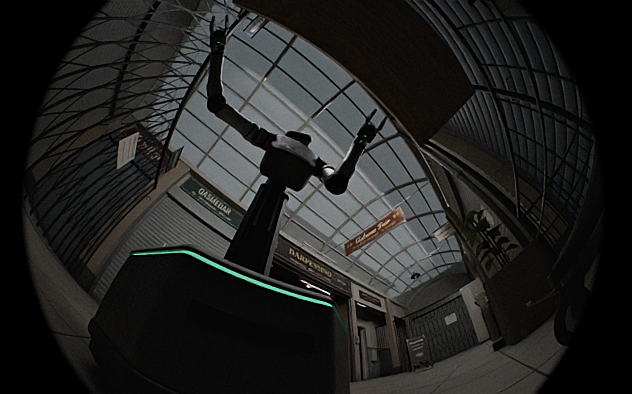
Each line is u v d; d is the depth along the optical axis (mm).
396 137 3107
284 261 4028
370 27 354
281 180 913
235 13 1820
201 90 3060
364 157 3915
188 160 3464
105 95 1284
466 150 1169
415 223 5024
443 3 272
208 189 3687
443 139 1484
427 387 391
